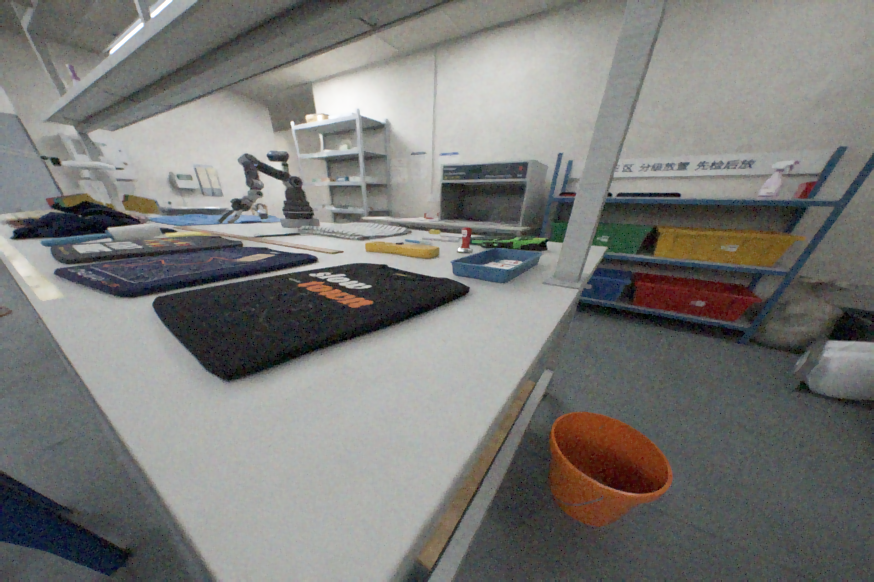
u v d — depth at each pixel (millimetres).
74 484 810
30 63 2323
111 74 904
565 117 2058
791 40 1442
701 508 783
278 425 170
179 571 627
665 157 1851
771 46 1481
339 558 107
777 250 1505
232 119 3514
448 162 2659
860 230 1565
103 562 605
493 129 2344
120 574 620
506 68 2129
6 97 2309
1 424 1013
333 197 3671
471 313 346
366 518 121
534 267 603
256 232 1096
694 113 1717
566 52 1915
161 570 628
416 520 121
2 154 2354
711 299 1728
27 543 505
